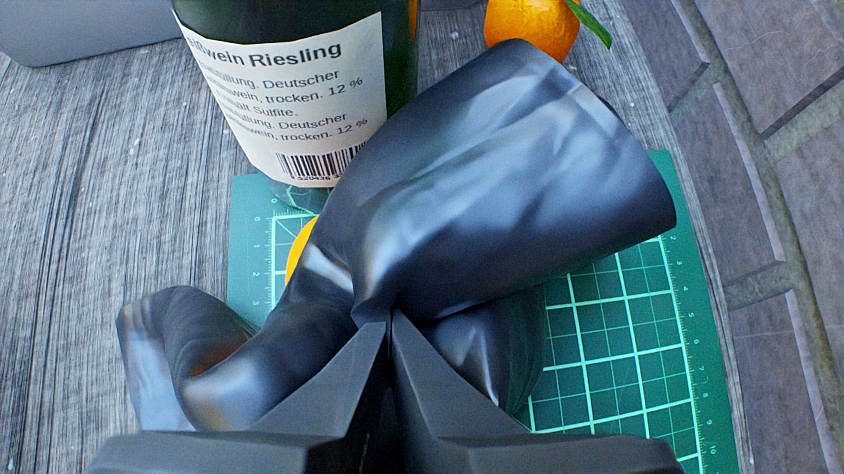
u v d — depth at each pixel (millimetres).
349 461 72
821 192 163
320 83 118
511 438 61
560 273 120
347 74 119
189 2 92
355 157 134
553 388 177
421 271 110
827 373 165
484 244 111
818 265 167
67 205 197
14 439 158
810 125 168
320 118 131
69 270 186
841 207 153
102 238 193
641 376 179
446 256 111
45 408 163
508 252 112
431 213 110
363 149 134
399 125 131
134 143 211
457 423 73
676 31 255
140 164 207
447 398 80
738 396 179
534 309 155
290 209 199
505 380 117
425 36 239
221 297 186
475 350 121
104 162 206
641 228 117
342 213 121
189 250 193
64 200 198
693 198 213
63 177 203
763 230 201
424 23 243
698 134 250
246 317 182
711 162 241
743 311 220
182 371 96
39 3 181
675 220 118
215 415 88
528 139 116
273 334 99
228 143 212
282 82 115
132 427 165
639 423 172
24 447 157
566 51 207
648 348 183
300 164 153
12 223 193
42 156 207
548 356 181
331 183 165
